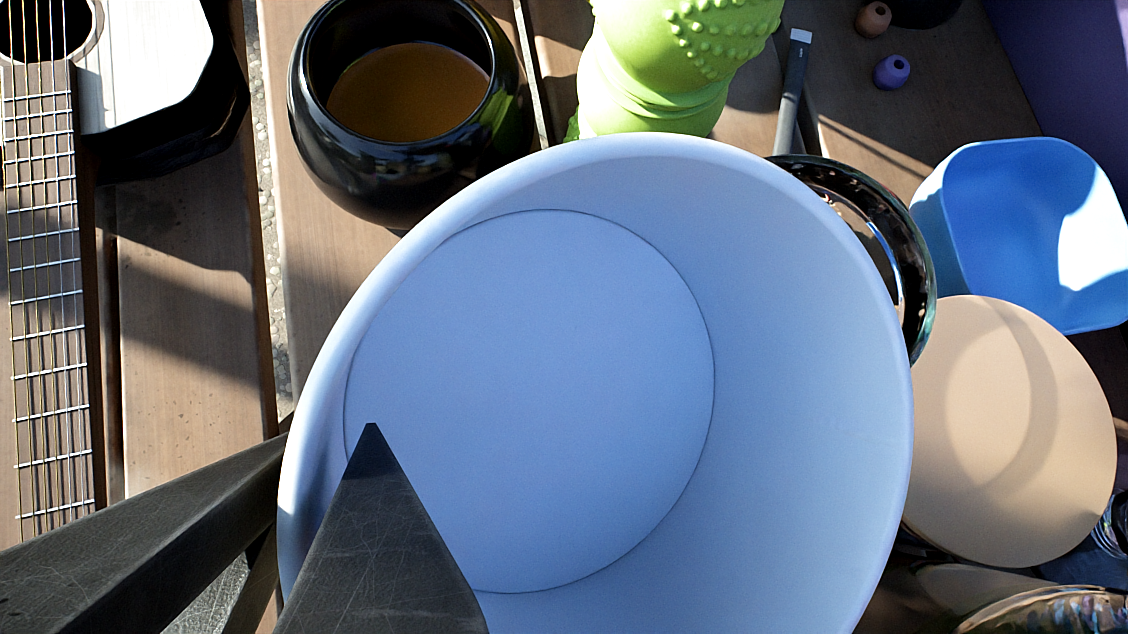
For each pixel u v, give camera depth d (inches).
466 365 5.82
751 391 6.46
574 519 6.43
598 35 9.53
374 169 11.06
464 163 11.38
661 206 5.41
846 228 4.63
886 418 5.21
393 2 12.20
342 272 12.77
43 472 18.28
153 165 24.13
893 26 15.62
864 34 15.27
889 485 5.20
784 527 5.88
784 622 5.40
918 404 10.01
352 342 3.43
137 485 22.18
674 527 6.70
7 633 2.23
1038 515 9.77
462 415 5.86
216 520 3.19
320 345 12.38
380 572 2.64
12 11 25.81
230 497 3.31
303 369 12.24
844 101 14.95
